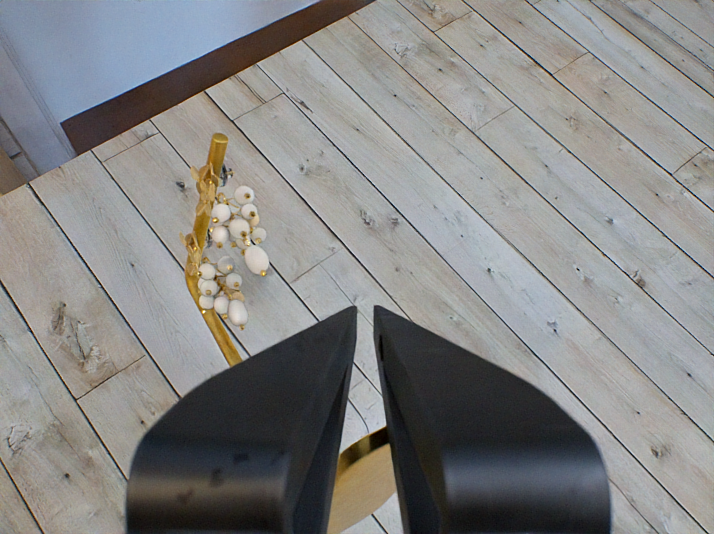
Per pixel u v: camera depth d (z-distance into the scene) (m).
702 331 0.369
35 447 0.311
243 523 0.070
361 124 0.419
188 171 0.392
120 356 0.335
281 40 1.380
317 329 0.122
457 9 0.477
